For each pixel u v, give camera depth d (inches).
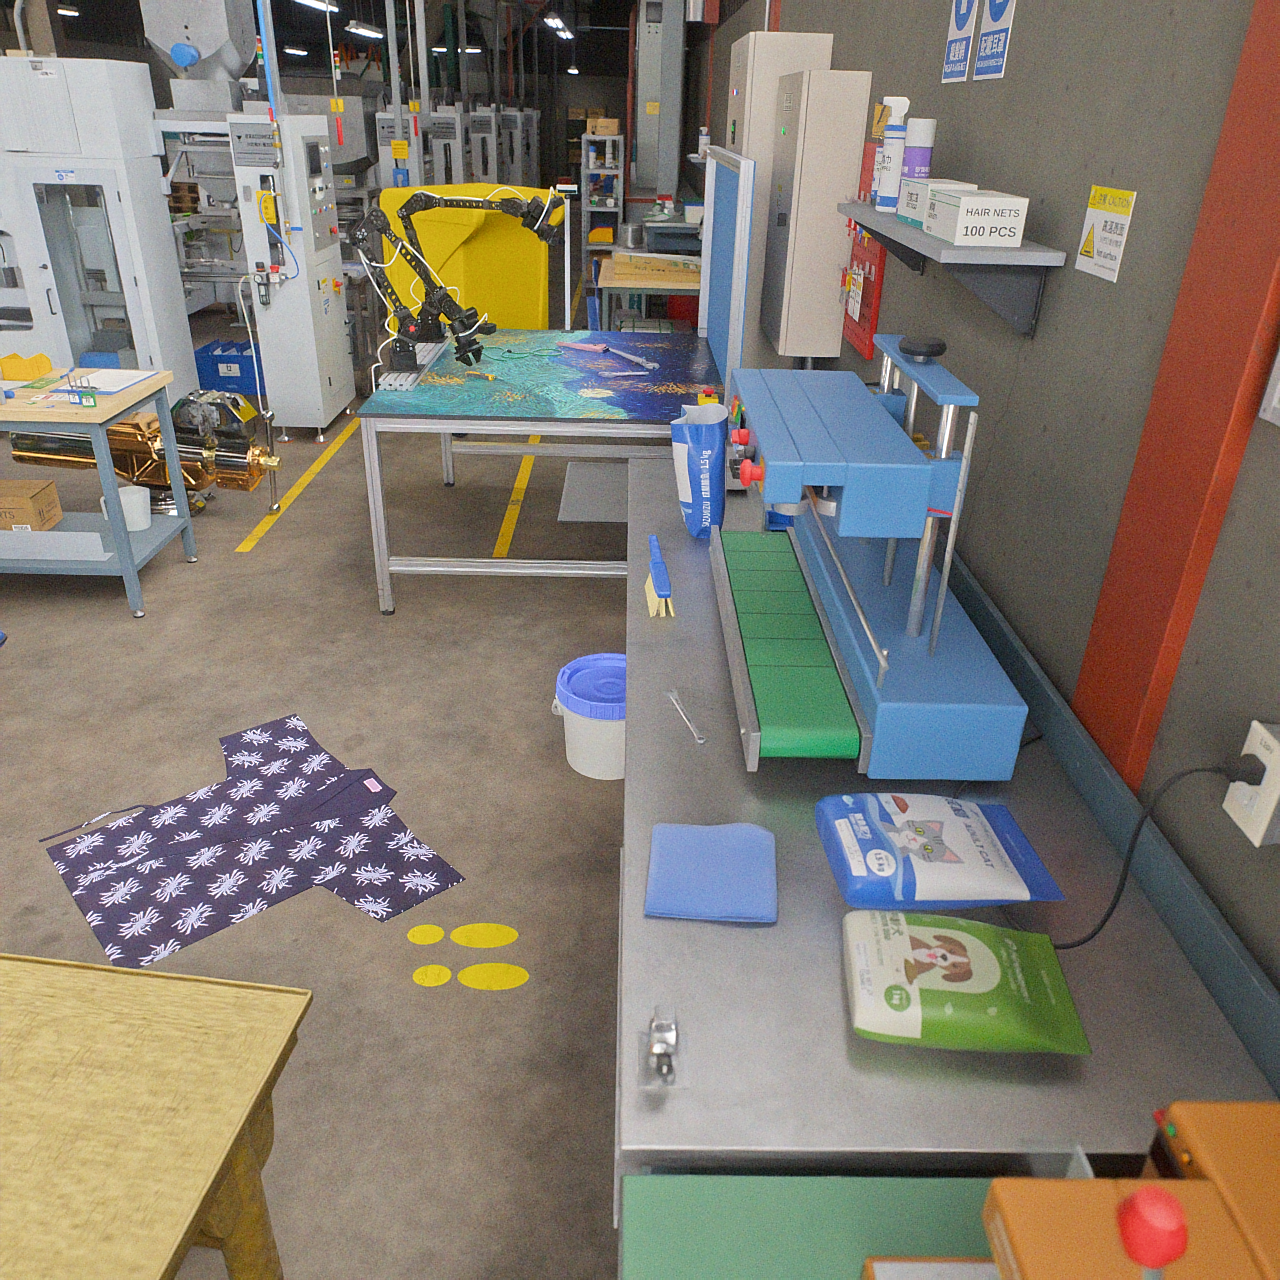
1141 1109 41.74
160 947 90.05
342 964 89.03
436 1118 75.76
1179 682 54.22
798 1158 39.95
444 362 163.11
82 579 158.20
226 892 96.51
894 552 72.30
